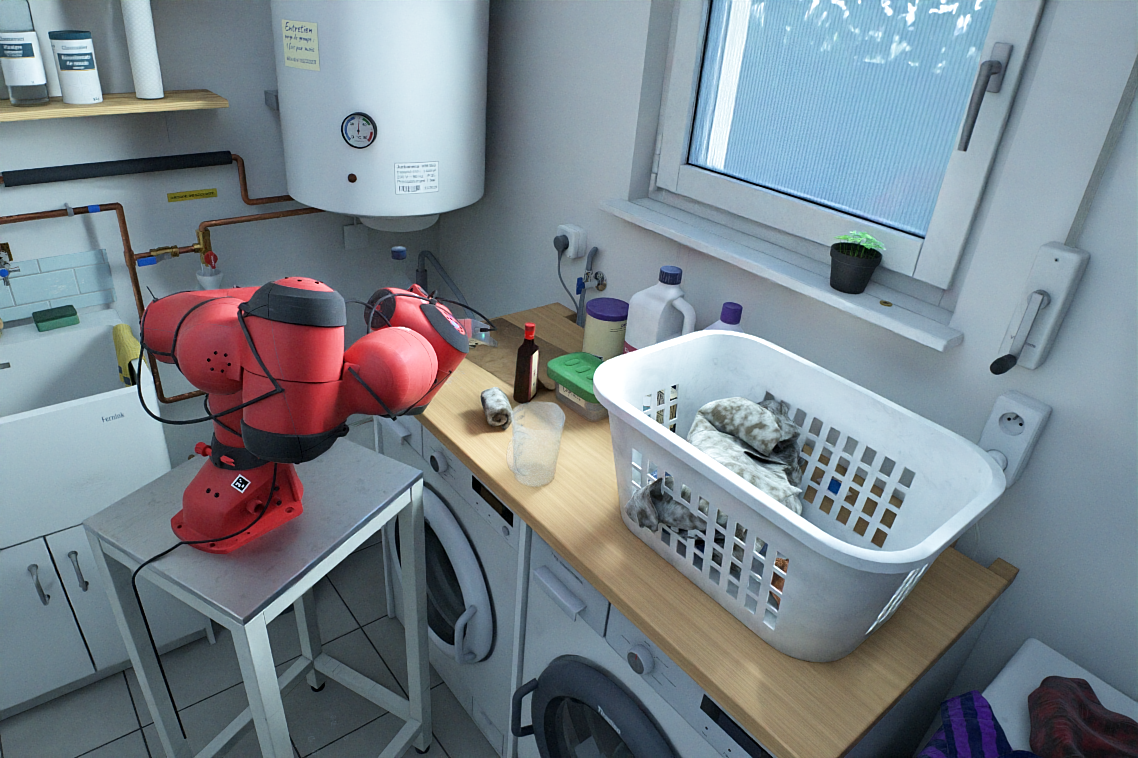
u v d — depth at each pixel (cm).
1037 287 101.1
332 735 177.5
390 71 157.3
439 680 194.7
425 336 116.3
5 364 166.8
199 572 107.8
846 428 116.7
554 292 203.2
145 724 174.7
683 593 108.1
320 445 82.9
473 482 144.2
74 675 172.5
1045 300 99.3
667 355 123.5
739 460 109.6
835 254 125.2
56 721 172.4
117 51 166.2
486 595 152.2
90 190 175.4
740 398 121.3
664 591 108.2
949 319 120.5
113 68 167.2
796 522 84.1
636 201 170.4
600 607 118.7
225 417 110.6
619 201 169.2
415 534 139.2
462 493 149.8
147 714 177.1
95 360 179.9
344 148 164.9
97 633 171.9
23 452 142.9
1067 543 111.2
